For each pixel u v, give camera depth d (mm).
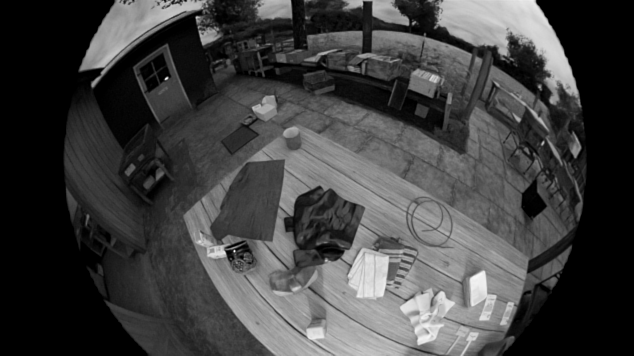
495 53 15419
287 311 329
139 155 1067
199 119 2843
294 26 4432
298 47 5005
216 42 8035
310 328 236
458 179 1448
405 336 231
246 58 4165
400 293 341
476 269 312
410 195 573
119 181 929
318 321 280
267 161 742
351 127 2150
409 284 355
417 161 1679
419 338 205
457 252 384
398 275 363
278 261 443
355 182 637
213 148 2080
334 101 2683
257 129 2282
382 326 275
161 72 4113
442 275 346
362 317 307
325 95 2863
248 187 643
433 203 535
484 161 1571
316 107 2575
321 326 242
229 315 711
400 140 1927
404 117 2274
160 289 647
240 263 361
